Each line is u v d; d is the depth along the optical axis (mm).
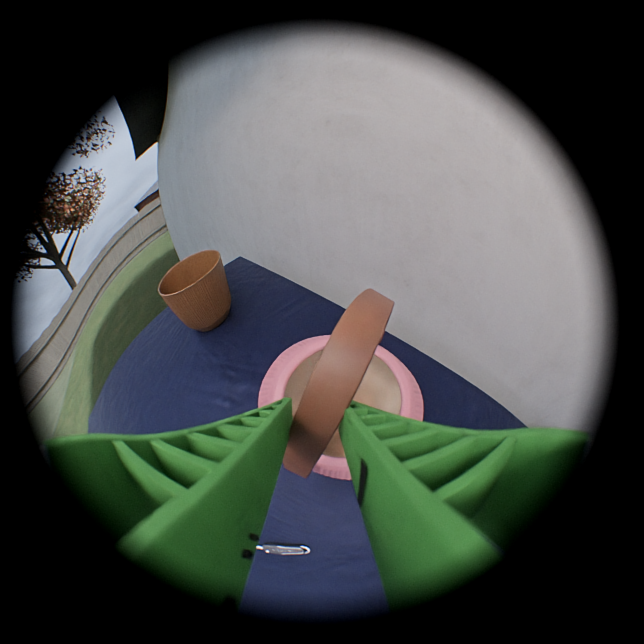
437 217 273
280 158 393
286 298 545
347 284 568
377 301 91
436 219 277
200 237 1239
